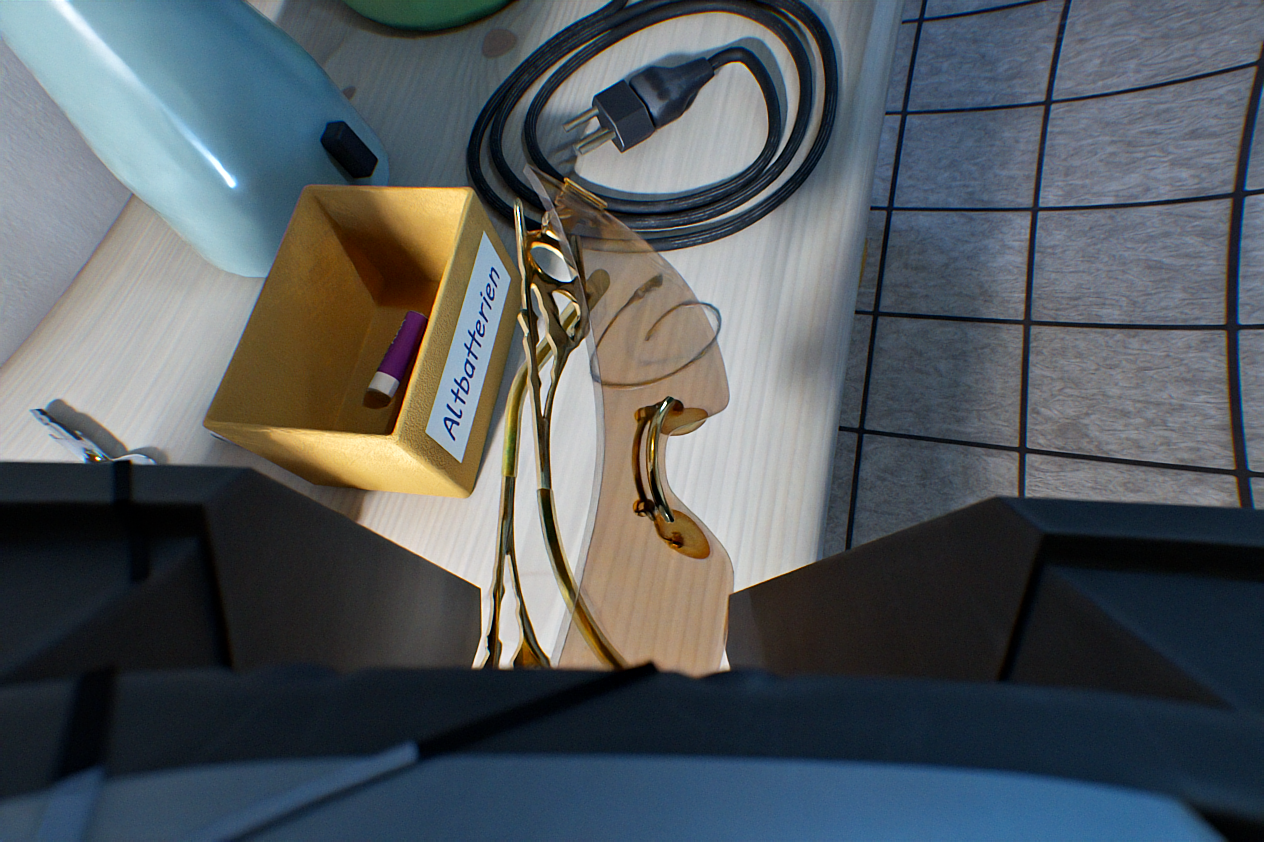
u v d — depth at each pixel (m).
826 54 0.326
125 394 0.326
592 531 0.102
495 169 0.345
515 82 0.362
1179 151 1.048
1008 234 1.047
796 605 0.086
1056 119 1.112
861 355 1.011
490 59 0.378
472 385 0.265
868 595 0.064
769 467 0.255
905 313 1.027
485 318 0.272
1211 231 0.991
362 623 0.063
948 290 1.028
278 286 0.261
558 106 0.355
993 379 0.959
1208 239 0.987
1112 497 0.872
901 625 0.058
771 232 0.299
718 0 0.354
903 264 1.060
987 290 1.016
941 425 0.946
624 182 0.326
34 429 0.325
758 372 0.272
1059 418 0.922
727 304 0.288
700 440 0.265
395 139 0.367
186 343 0.333
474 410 0.268
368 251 0.305
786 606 0.091
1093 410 0.919
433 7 0.383
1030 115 1.124
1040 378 0.948
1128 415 0.909
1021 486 0.896
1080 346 0.957
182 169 0.288
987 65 1.180
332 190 0.271
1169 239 0.997
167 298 0.347
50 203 0.366
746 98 0.333
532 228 0.319
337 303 0.293
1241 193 1.007
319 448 0.237
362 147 0.314
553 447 0.275
